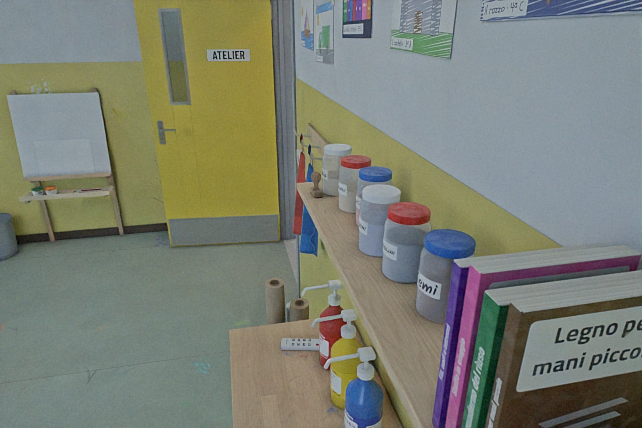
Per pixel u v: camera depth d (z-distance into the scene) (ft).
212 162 11.603
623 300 1.158
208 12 10.206
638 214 1.439
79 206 12.679
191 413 7.106
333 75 5.208
